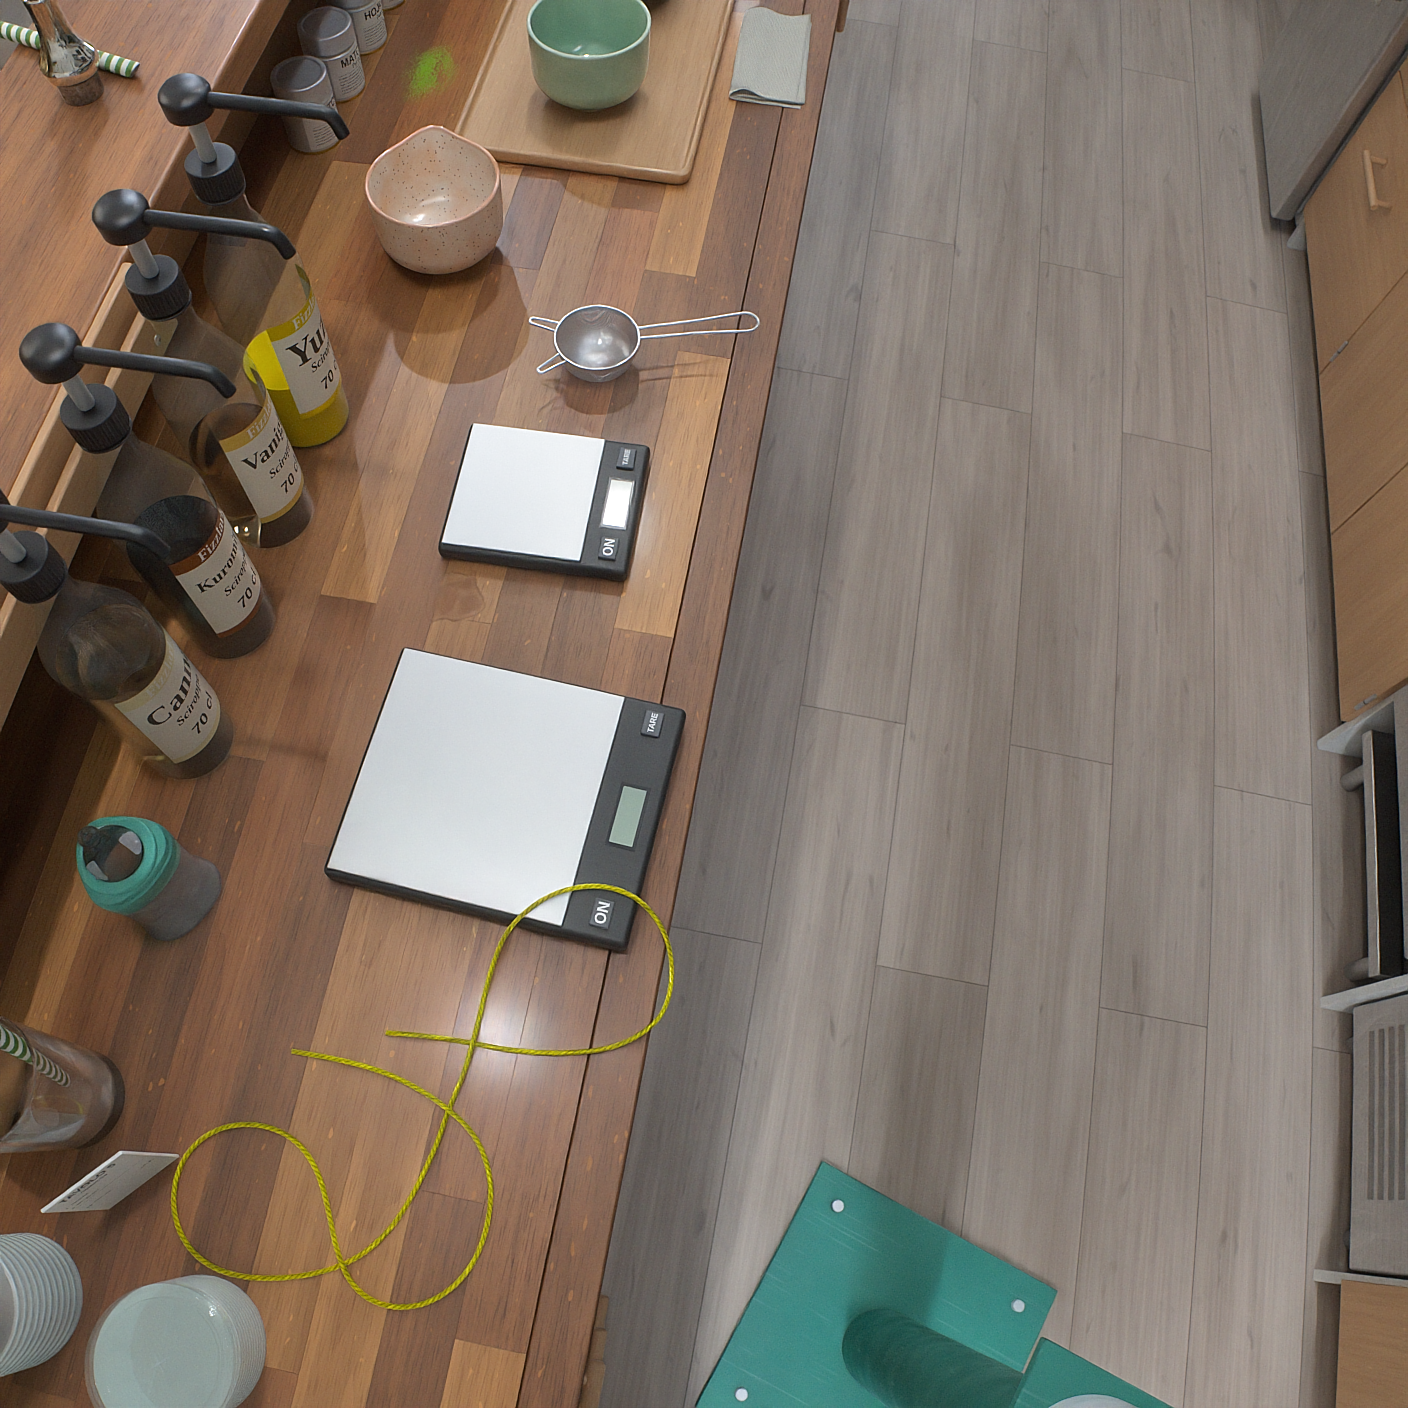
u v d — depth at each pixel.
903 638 1.798
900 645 1.794
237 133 0.926
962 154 2.166
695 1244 1.502
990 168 2.155
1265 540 1.872
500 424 0.841
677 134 0.939
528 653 0.778
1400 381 1.614
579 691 0.742
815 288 2.038
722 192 0.924
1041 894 1.663
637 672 0.773
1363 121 1.813
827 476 1.898
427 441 0.835
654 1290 1.483
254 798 0.742
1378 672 1.575
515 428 0.815
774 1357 1.445
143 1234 0.653
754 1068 1.578
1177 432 1.944
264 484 0.730
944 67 2.256
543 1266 0.650
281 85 0.877
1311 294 2.064
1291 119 2.024
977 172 2.150
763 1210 1.517
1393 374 1.636
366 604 0.789
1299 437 1.947
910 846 1.685
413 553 0.803
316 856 0.729
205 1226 0.655
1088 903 1.659
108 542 0.806
